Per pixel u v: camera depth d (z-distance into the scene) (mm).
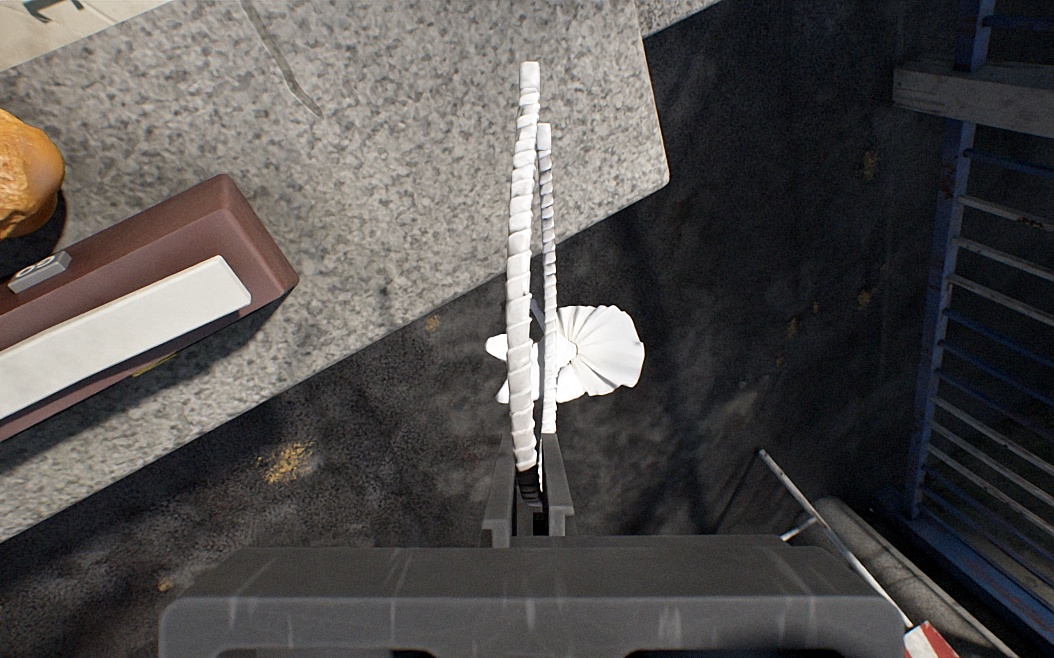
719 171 1320
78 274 245
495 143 339
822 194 1477
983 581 2060
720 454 1849
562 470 141
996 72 1215
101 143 268
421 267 359
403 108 311
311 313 346
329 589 83
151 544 1224
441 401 1332
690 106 1212
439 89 313
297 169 306
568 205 377
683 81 1179
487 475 1500
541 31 319
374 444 1319
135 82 263
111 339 245
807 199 1465
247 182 299
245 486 1243
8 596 1158
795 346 1732
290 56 280
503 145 342
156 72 264
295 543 1369
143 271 250
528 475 154
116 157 273
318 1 274
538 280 1276
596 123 357
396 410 1297
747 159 1334
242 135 288
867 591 81
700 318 1522
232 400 353
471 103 323
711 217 1375
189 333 269
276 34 274
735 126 1278
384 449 1336
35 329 245
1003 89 1180
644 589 83
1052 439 1535
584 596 81
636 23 338
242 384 351
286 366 356
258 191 303
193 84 271
